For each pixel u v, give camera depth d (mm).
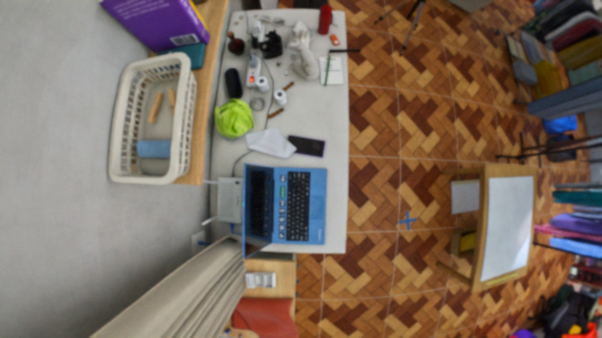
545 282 1604
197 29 389
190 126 425
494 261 1092
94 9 234
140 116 426
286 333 839
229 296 659
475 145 1695
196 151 439
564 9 693
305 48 798
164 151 401
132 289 401
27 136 160
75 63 235
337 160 931
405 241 1650
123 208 411
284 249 910
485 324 1591
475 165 1685
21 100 138
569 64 951
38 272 158
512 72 1745
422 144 1693
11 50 92
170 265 596
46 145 202
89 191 308
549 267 1616
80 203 282
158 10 303
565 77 1769
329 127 938
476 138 1698
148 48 445
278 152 923
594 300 846
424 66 1732
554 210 1658
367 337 1601
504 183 1121
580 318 798
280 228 898
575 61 868
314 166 929
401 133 1697
